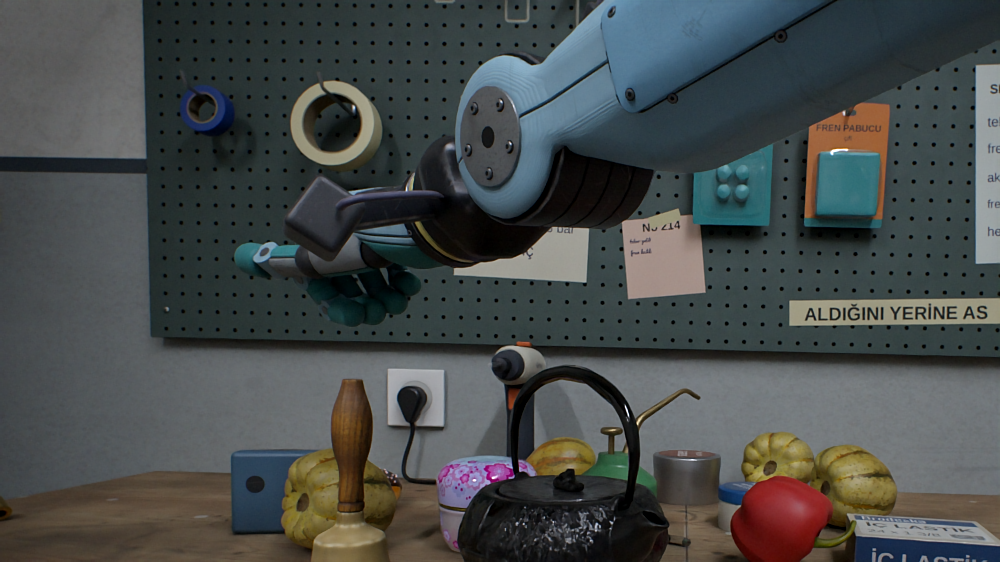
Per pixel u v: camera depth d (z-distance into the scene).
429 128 0.931
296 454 0.646
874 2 0.192
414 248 0.368
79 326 0.987
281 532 0.649
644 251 0.933
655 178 0.927
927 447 0.964
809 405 0.965
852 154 0.866
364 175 0.938
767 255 0.929
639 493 0.467
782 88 0.222
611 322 0.941
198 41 0.932
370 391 0.982
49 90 0.966
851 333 0.933
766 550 0.524
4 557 0.555
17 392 0.996
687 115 0.241
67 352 0.990
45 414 0.997
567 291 0.940
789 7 0.200
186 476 0.952
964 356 0.932
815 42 0.206
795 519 0.512
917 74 0.223
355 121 0.933
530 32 0.918
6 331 0.991
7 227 0.980
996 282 0.923
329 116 0.934
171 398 0.990
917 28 0.195
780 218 0.926
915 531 0.555
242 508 0.639
